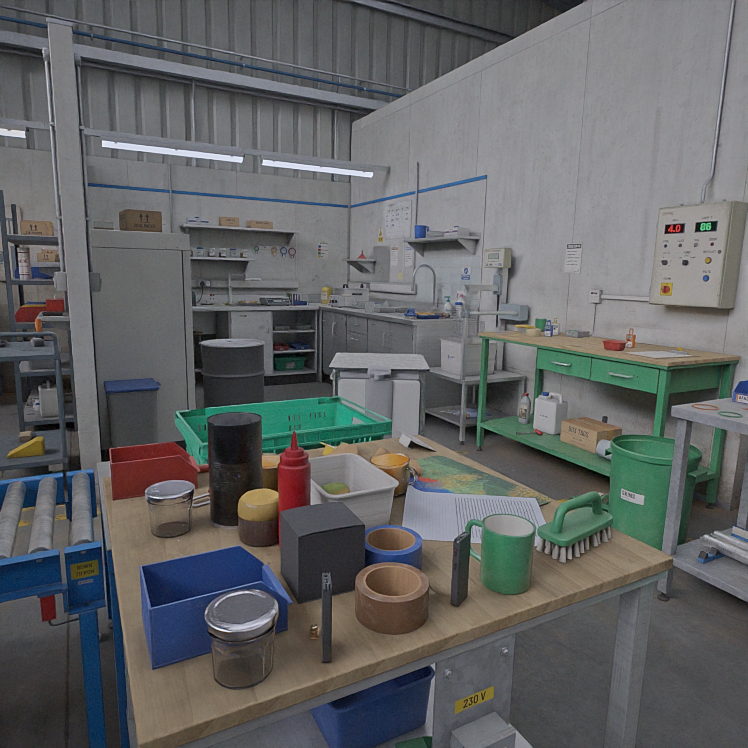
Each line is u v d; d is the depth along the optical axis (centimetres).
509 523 89.4
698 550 224.7
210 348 406.7
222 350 403.9
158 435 379.4
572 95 389.8
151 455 126.8
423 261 567.6
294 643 71.7
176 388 379.9
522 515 111.0
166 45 586.8
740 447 306.6
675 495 215.9
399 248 607.9
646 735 157.6
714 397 315.7
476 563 92.7
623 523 254.4
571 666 184.9
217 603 66.0
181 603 66.7
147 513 109.0
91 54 543.1
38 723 157.1
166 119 600.8
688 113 318.4
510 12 780.0
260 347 420.5
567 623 208.0
